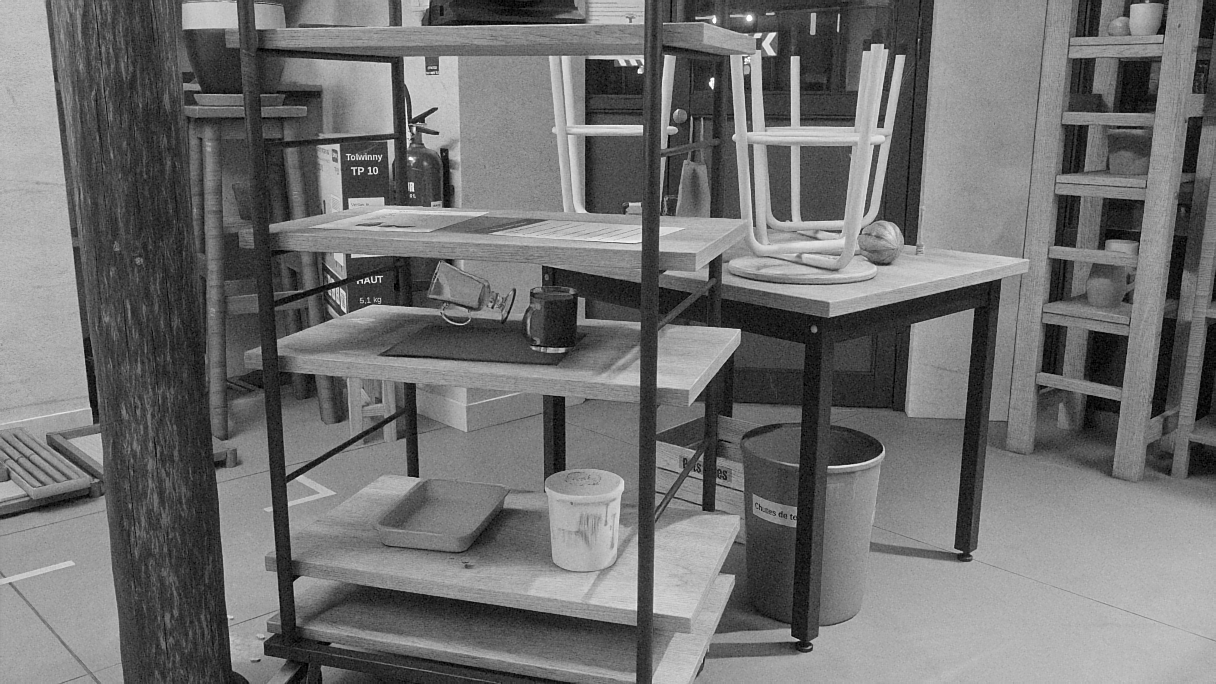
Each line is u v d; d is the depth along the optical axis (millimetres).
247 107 1637
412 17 3393
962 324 3595
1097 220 3388
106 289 1646
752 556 2290
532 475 3119
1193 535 2715
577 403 3829
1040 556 2588
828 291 2005
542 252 1584
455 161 3344
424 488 2098
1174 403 3303
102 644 2159
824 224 2559
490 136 3387
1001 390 3628
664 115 2424
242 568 2505
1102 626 2249
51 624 2239
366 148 3142
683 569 1812
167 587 1760
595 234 1701
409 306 2172
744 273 2137
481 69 3321
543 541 1922
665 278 2196
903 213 3611
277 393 1747
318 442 3404
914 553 2602
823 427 2033
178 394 1716
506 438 3451
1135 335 3013
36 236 3263
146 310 1656
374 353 1771
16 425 3305
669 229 1761
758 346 3796
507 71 3389
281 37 1632
